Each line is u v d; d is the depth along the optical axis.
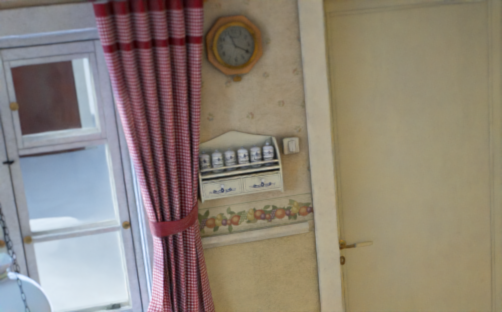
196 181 4.035
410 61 4.460
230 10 3.995
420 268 4.788
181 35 3.824
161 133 3.983
